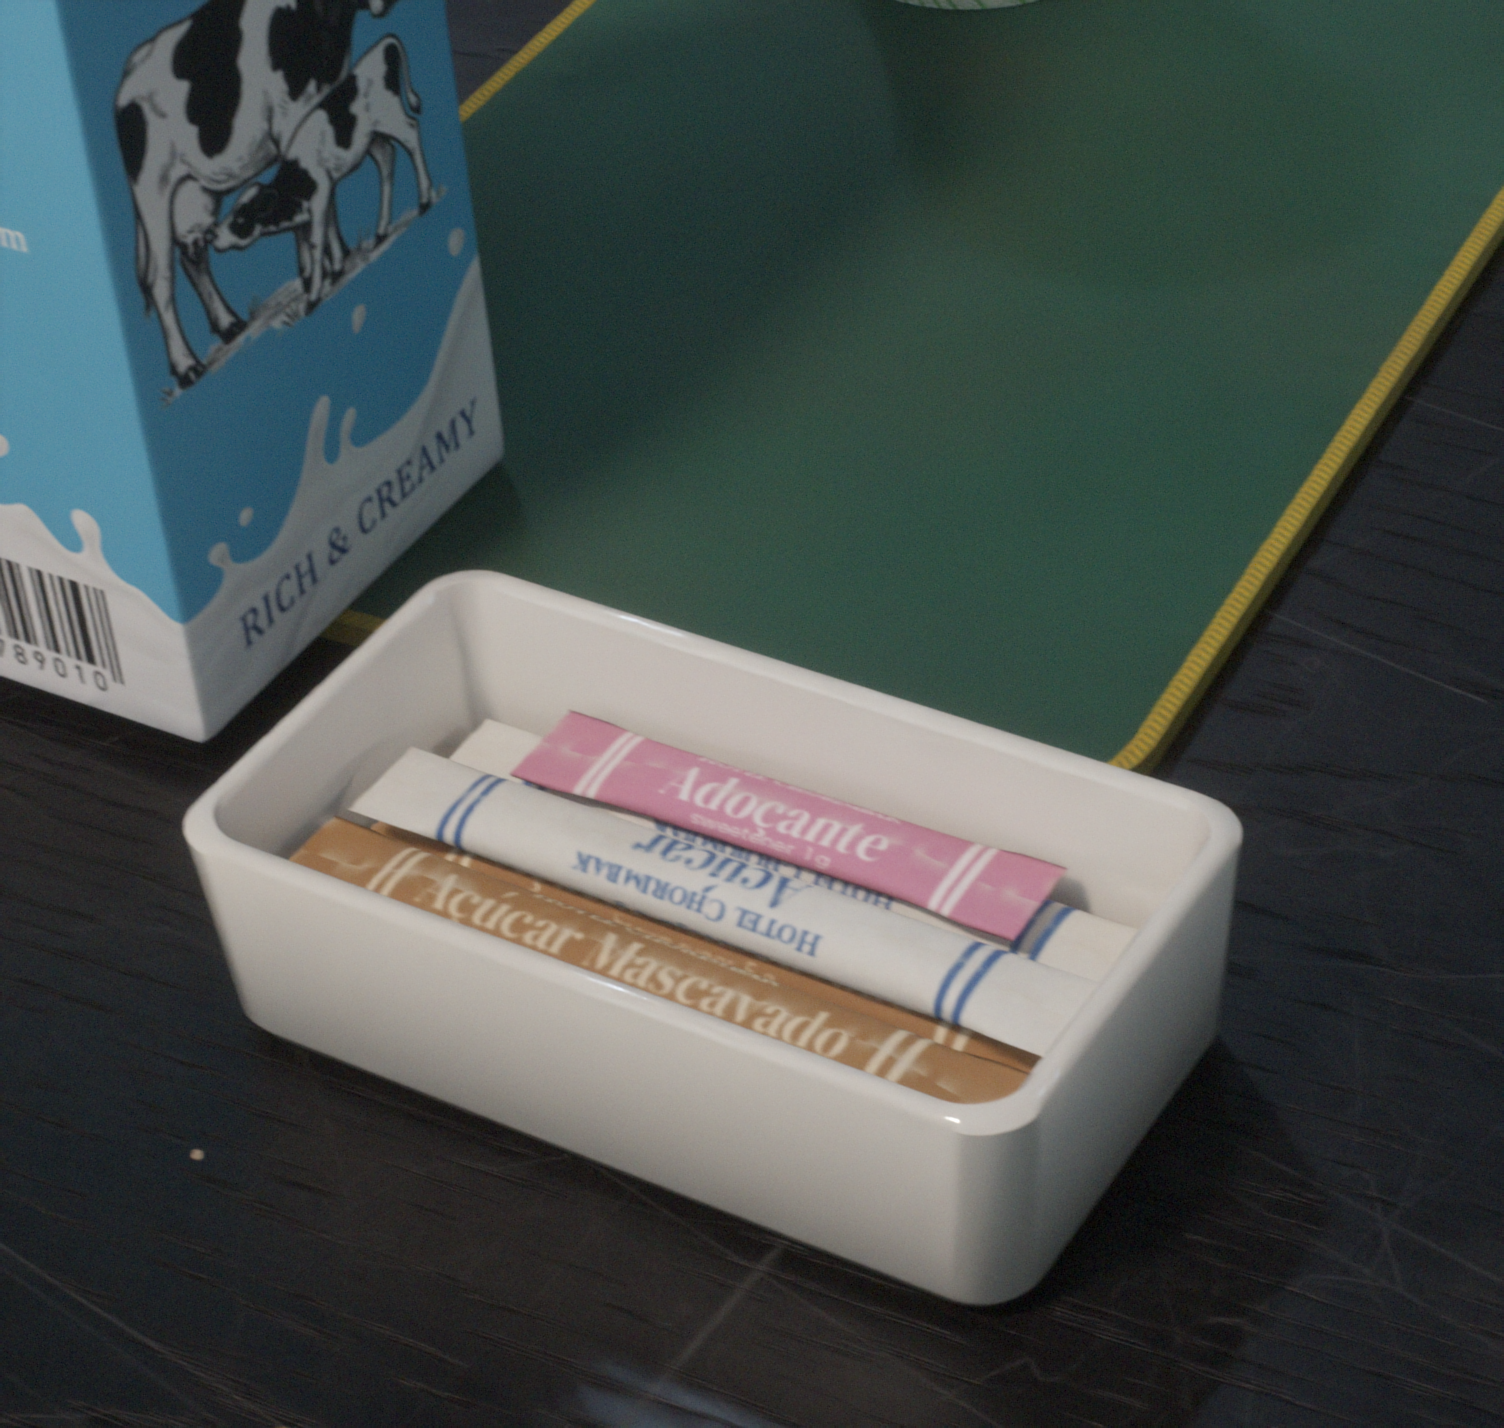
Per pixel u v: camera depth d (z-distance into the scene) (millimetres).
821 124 670
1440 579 561
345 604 565
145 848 535
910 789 495
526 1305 461
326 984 483
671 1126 461
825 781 502
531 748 519
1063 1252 462
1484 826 517
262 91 512
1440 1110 476
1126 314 615
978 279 627
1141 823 476
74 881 530
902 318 619
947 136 664
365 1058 489
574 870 485
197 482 523
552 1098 471
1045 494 578
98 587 534
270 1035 502
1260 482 576
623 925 476
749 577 567
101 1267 471
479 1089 479
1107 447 587
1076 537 569
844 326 619
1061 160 655
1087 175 650
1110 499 576
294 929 478
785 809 493
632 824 490
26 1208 481
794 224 645
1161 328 611
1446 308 611
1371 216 633
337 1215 476
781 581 566
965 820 492
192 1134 489
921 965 464
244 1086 495
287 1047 500
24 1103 496
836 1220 455
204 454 523
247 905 481
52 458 522
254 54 508
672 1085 455
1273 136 656
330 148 529
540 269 639
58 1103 495
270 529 542
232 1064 499
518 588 516
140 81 488
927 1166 437
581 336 622
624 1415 447
